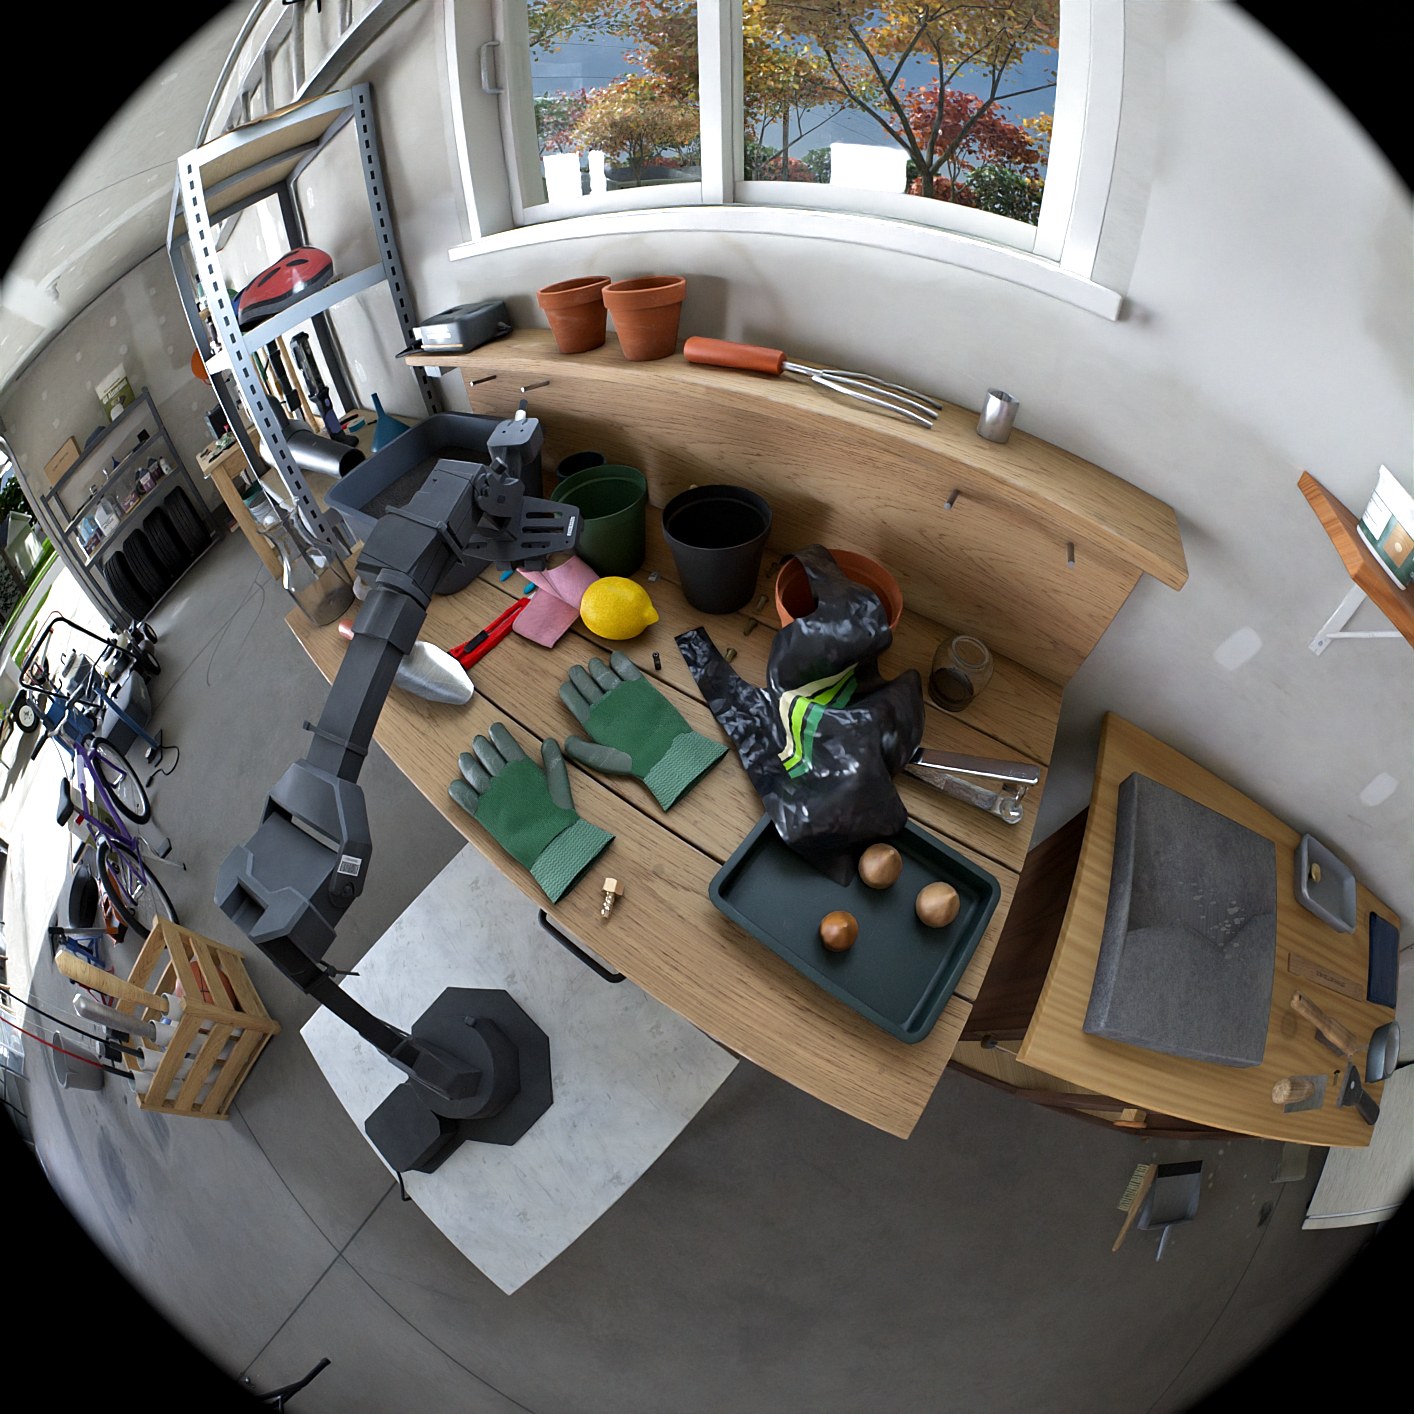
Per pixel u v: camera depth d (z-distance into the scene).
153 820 1.276
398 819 1.405
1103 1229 0.606
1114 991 0.340
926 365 0.432
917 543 0.574
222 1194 0.461
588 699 0.550
